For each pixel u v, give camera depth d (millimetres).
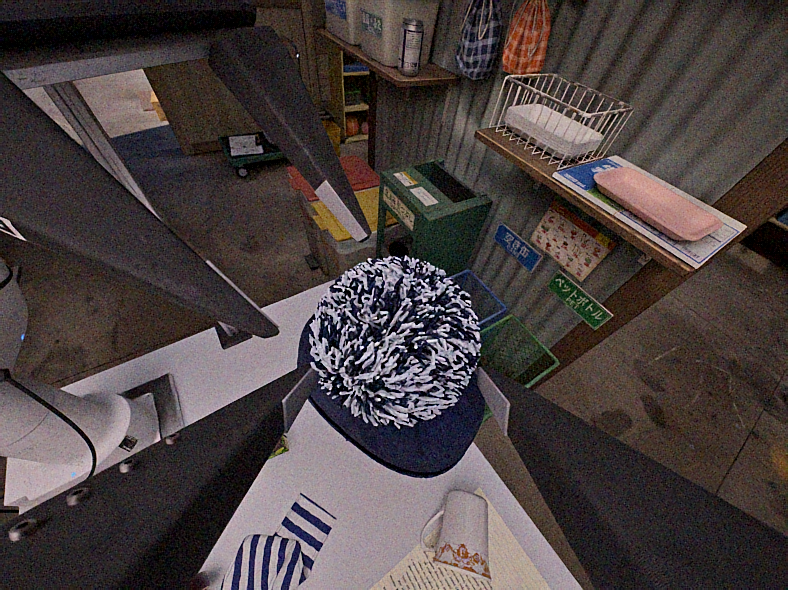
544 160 589
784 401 1591
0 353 280
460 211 887
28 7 78
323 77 2578
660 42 520
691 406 1503
